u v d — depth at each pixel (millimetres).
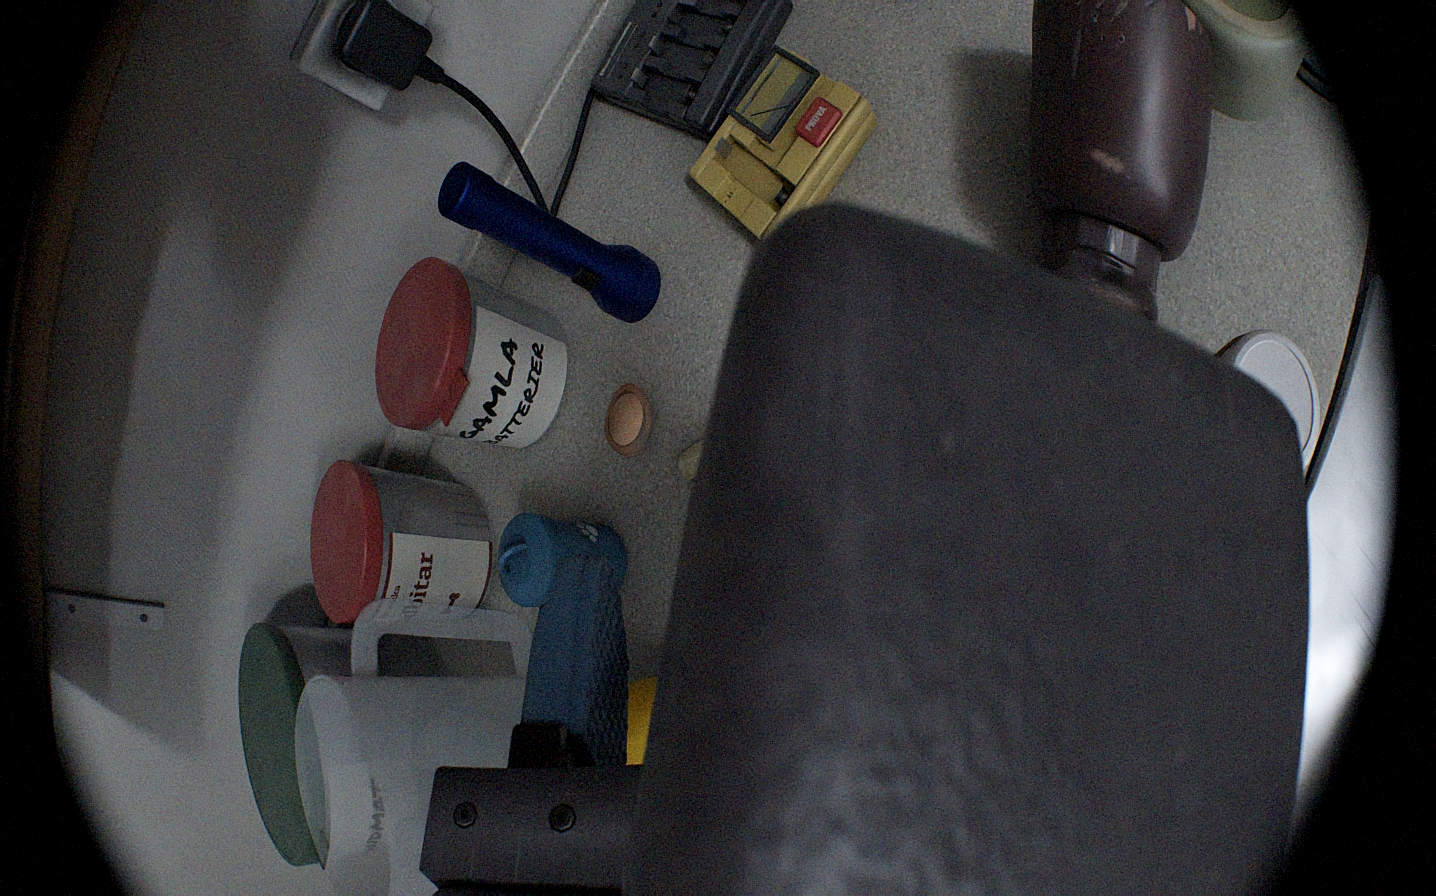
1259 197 211
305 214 352
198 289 311
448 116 396
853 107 319
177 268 292
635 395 384
